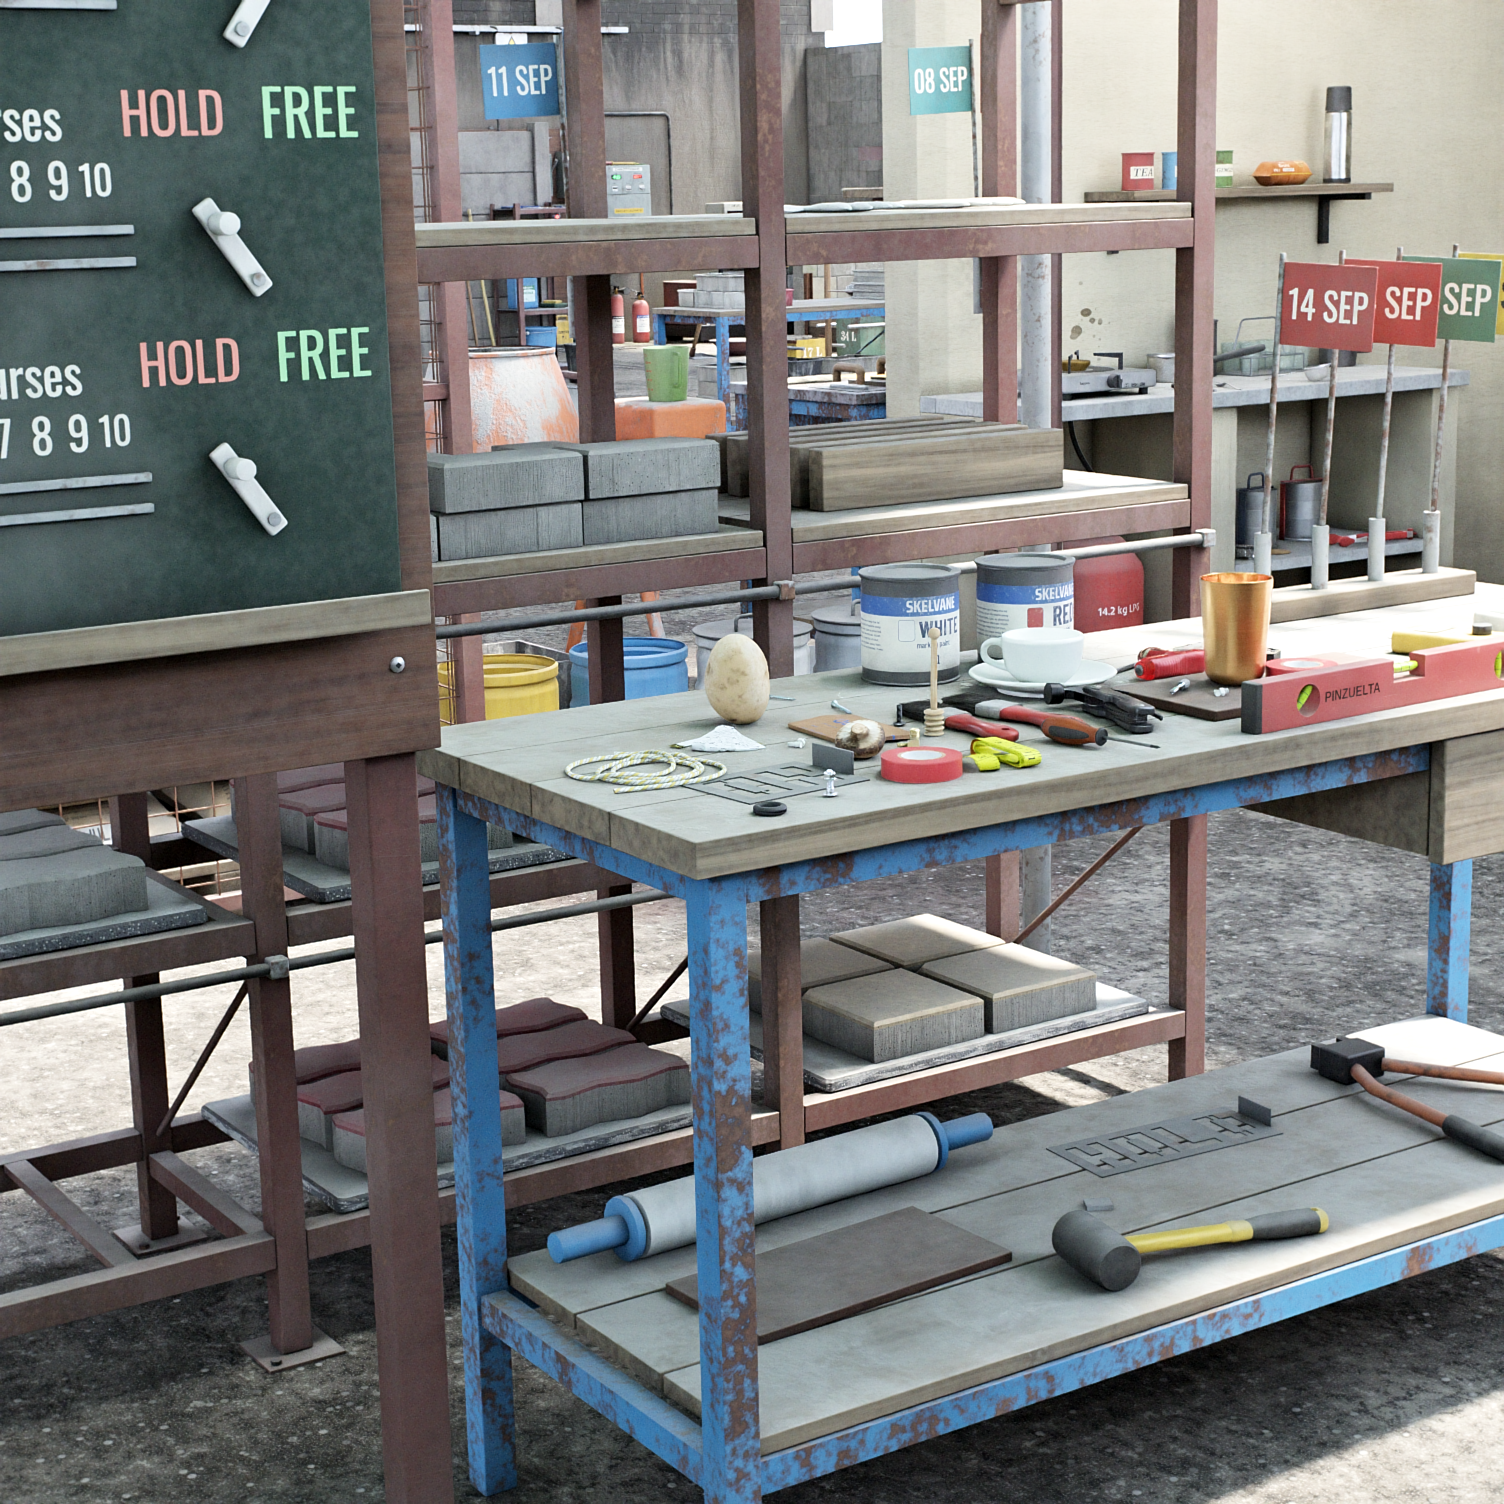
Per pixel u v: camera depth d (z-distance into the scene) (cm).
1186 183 378.4
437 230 314.6
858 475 366.2
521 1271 288.3
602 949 400.3
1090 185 708.6
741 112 338.4
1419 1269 295.6
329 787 349.7
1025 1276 283.7
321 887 322.9
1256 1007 455.6
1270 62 736.0
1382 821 290.0
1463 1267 346.5
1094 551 375.8
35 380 209.1
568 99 374.5
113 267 211.1
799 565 350.5
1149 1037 399.5
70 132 207.5
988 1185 309.4
